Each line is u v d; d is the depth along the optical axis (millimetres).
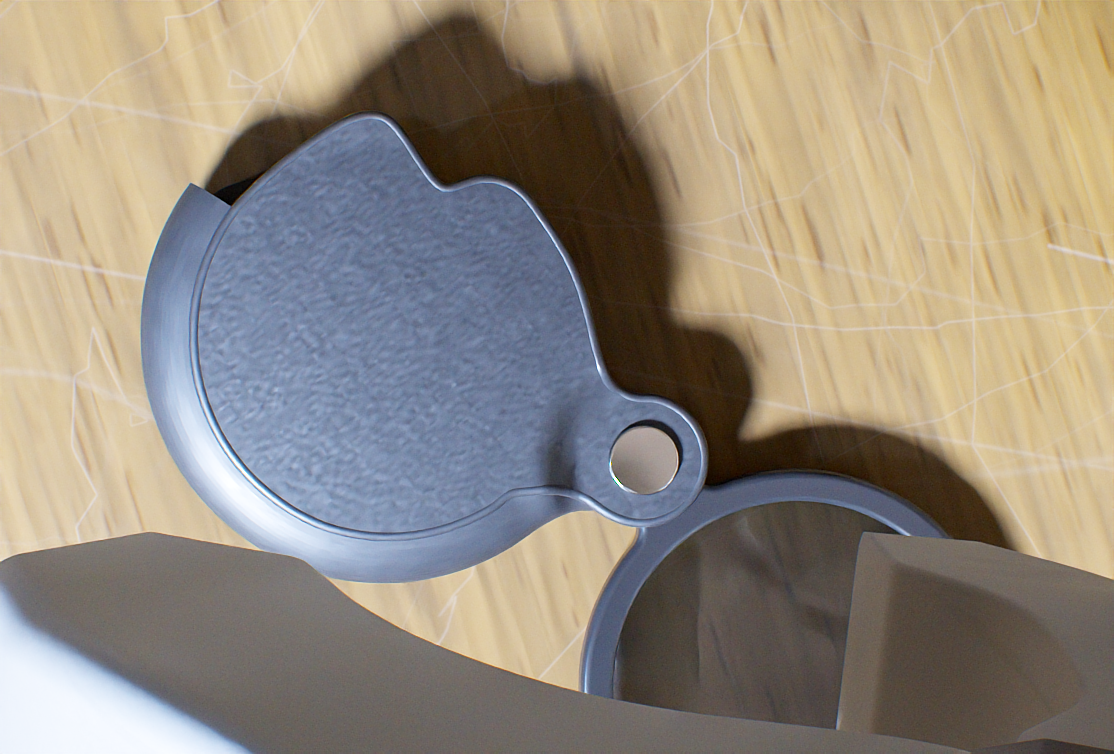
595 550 413
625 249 414
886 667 279
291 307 394
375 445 396
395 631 237
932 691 272
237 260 394
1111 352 422
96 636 236
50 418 405
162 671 226
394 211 396
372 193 396
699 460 406
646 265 415
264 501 398
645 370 414
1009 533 420
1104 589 270
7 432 404
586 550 413
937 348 419
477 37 412
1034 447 421
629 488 404
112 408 406
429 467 397
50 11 405
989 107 421
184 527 406
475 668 230
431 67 411
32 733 241
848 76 418
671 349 415
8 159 404
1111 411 422
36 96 405
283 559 264
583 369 400
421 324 396
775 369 417
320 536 399
